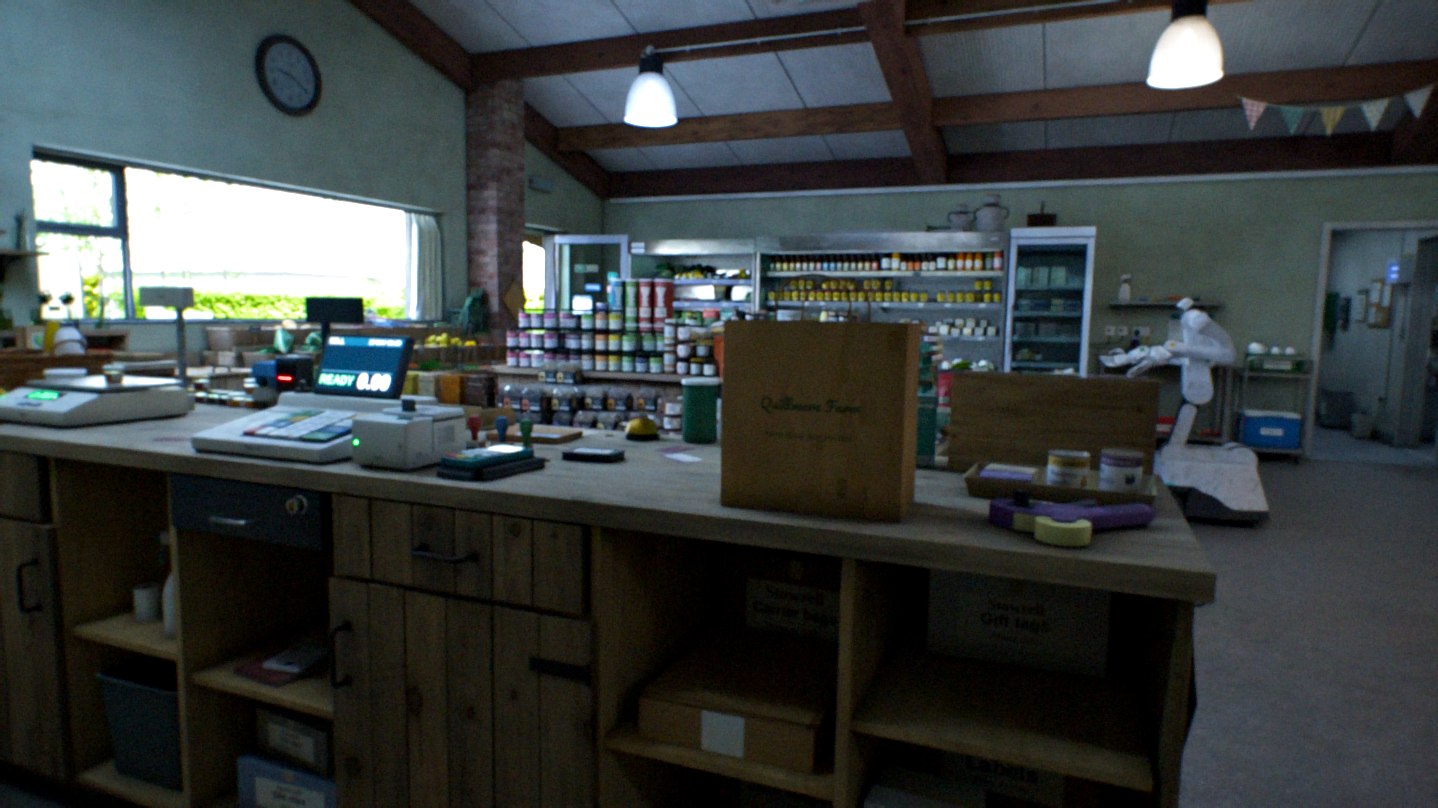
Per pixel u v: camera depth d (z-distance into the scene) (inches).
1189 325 201.54
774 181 370.22
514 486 59.41
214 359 221.31
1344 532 199.16
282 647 80.26
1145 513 50.28
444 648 61.05
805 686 59.31
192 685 74.51
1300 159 296.89
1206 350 202.34
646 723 57.99
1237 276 309.74
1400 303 344.12
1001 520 50.06
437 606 60.93
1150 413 61.96
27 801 83.30
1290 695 111.71
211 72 221.37
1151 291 320.84
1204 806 85.85
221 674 74.19
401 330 274.28
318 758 72.97
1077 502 52.14
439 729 61.95
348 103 263.08
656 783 66.49
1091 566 43.91
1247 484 200.52
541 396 159.41
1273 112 283.88
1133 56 261.67
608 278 376.16
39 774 86.74
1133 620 66.23
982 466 64.84
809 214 368.44
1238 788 89.26
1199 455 207.30
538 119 347.04
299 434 68.48
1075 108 282.86
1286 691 112.90
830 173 360.51
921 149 315.77
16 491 79.08
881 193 355.84
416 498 60.75
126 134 202.60
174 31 211.81
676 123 337.94
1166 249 317.63
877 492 51.08
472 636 59.89
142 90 205.45
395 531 61.89
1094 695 54.96
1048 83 282.09
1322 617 141.47
